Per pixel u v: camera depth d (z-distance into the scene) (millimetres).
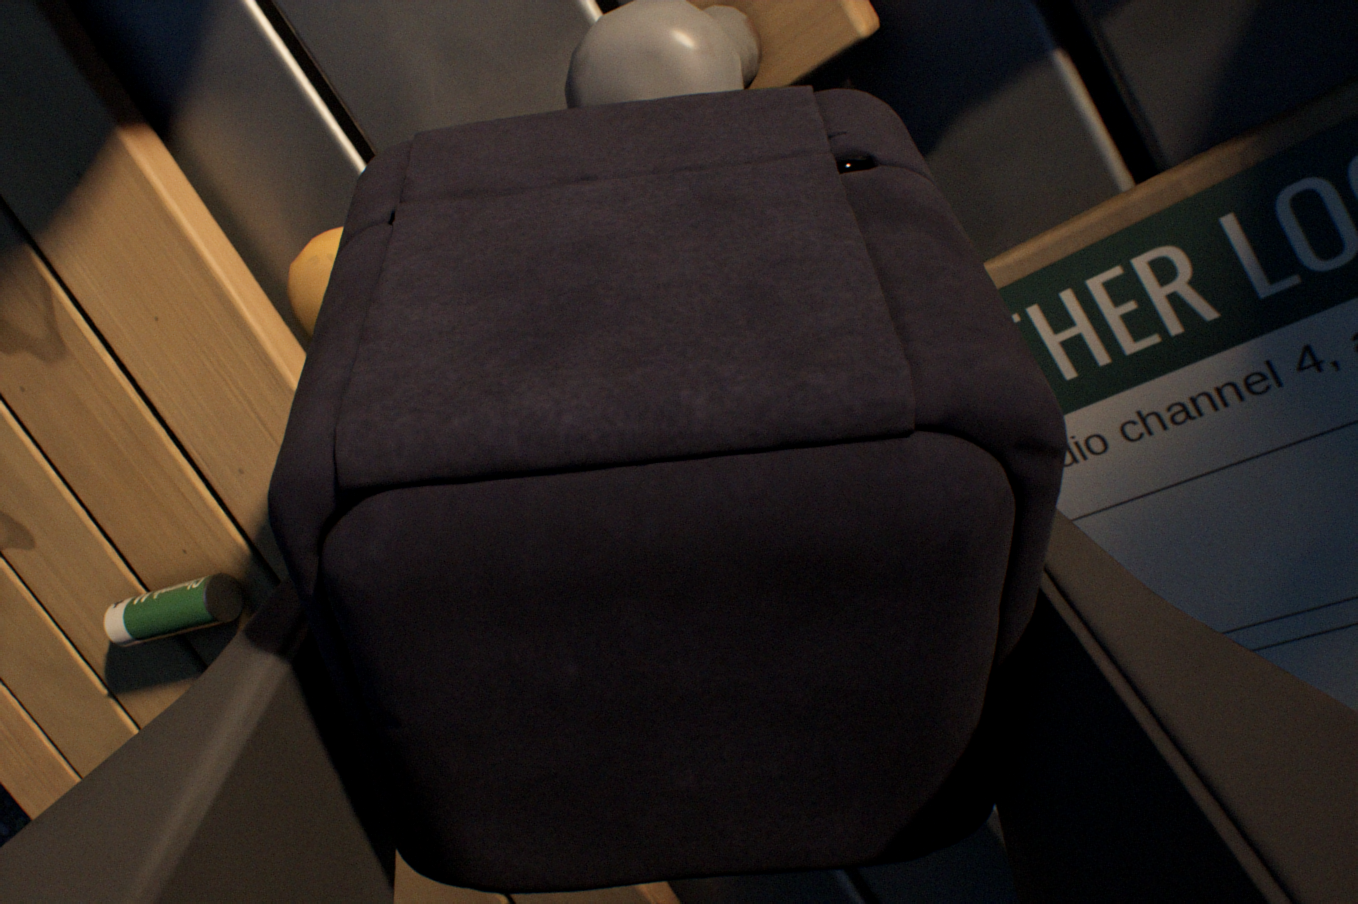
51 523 367
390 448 68
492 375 71
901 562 70
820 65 205
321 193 282
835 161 87
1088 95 206
